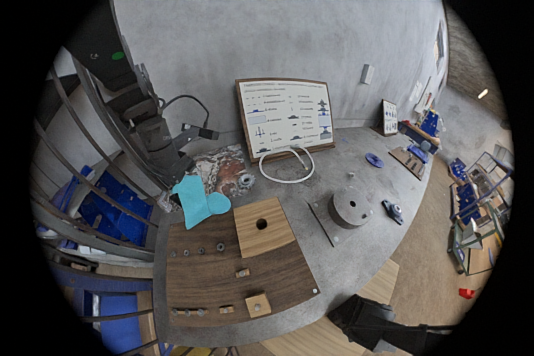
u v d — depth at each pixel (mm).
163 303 94
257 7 160
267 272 179
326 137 488
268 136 407
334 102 548
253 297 131
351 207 240
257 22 203
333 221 255
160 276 138
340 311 128
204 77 291
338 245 215
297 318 111
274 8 171
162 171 162
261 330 94
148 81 76
